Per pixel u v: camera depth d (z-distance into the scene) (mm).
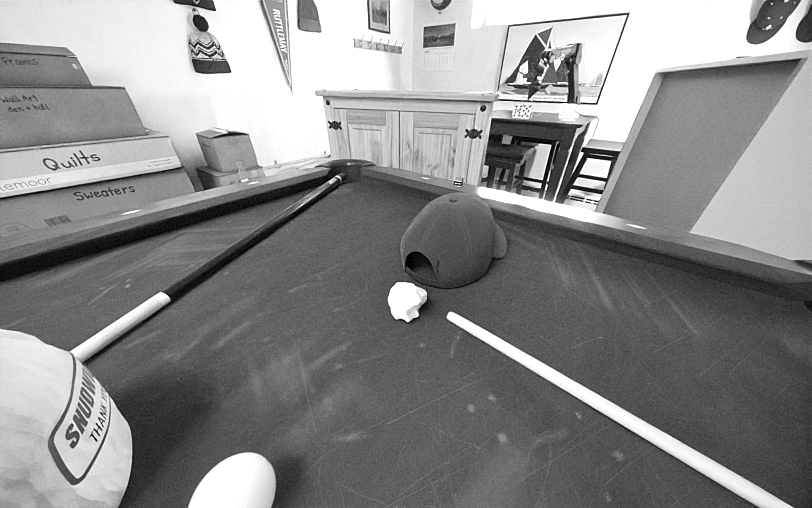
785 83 631
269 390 298
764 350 354
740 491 207
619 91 2113
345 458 245
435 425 270
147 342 350
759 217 766
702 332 379
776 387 310
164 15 1433
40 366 173
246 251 543
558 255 547
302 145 2311
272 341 354
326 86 2303
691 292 453
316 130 2368
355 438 259
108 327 345
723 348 356
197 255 528
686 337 370
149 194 1286
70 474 180
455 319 376
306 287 450
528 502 221
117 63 1362
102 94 1087
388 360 333
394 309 372
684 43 1821
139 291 435
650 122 1225
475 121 1094
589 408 286
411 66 3036
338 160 1013
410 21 2801
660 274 496
